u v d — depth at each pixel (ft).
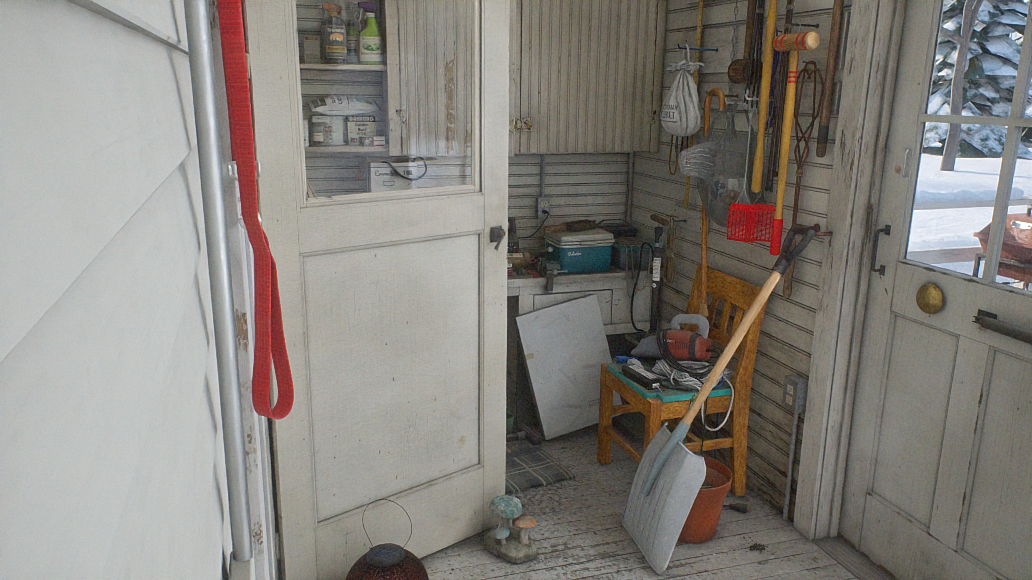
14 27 0.637
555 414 11.913
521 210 12.922
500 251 8.652
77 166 0.752
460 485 8.963
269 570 4.337
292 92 6.796
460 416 8.808
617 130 12.104
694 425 11.930
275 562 7.743
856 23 8.146
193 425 1.539
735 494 10.388
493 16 7.978
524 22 11.279
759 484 10.417
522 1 11.200
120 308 0.941
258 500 3.377
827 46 8.568
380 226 7.616
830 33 8.372
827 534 9.451
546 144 11.815
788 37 8.655
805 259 9.232
